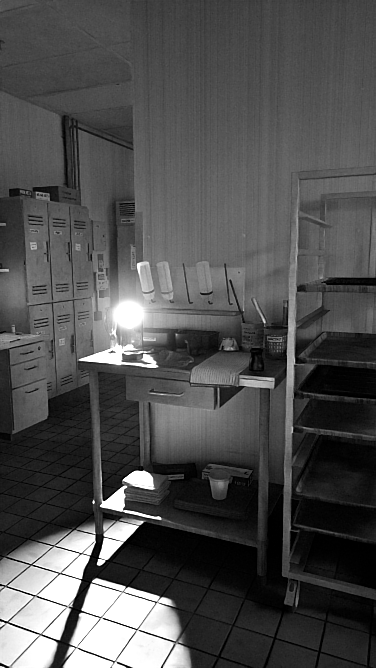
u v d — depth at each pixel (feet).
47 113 15.492
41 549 7.626
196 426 8.940
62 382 14.789
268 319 8.118
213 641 5.779
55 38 10.488
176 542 7.777
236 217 8.083
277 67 7.495
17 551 7.578
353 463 6.962
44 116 15.373
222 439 8.770
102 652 5.632
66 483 9.846
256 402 8.413
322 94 7.300
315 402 6.983
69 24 9.868
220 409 8.700
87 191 17.641
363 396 5.645
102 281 18.100
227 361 6.948
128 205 18.400
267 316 8.118
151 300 8.696
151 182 8.593
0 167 13.831
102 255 18.715
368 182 7.225
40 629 5.989
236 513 7.111
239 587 6.711
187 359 7.083
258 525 6.618
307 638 5.814
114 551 7.553
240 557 7.378
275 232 7.866
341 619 6.114
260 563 6.672
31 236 13.219
